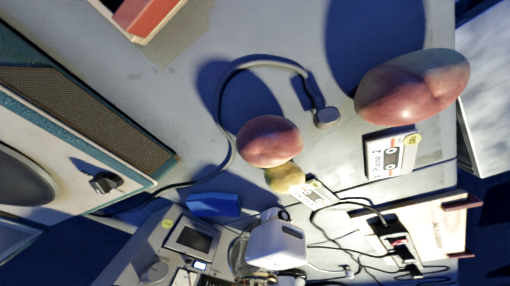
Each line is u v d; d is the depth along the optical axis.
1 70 0.136
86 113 0.175
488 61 0.236
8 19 0.160
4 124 0.143
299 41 0.164
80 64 0.184
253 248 0.277
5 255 0.250
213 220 0.411
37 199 0.202
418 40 0.161
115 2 0.144
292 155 0.184
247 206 0.364
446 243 0.427
